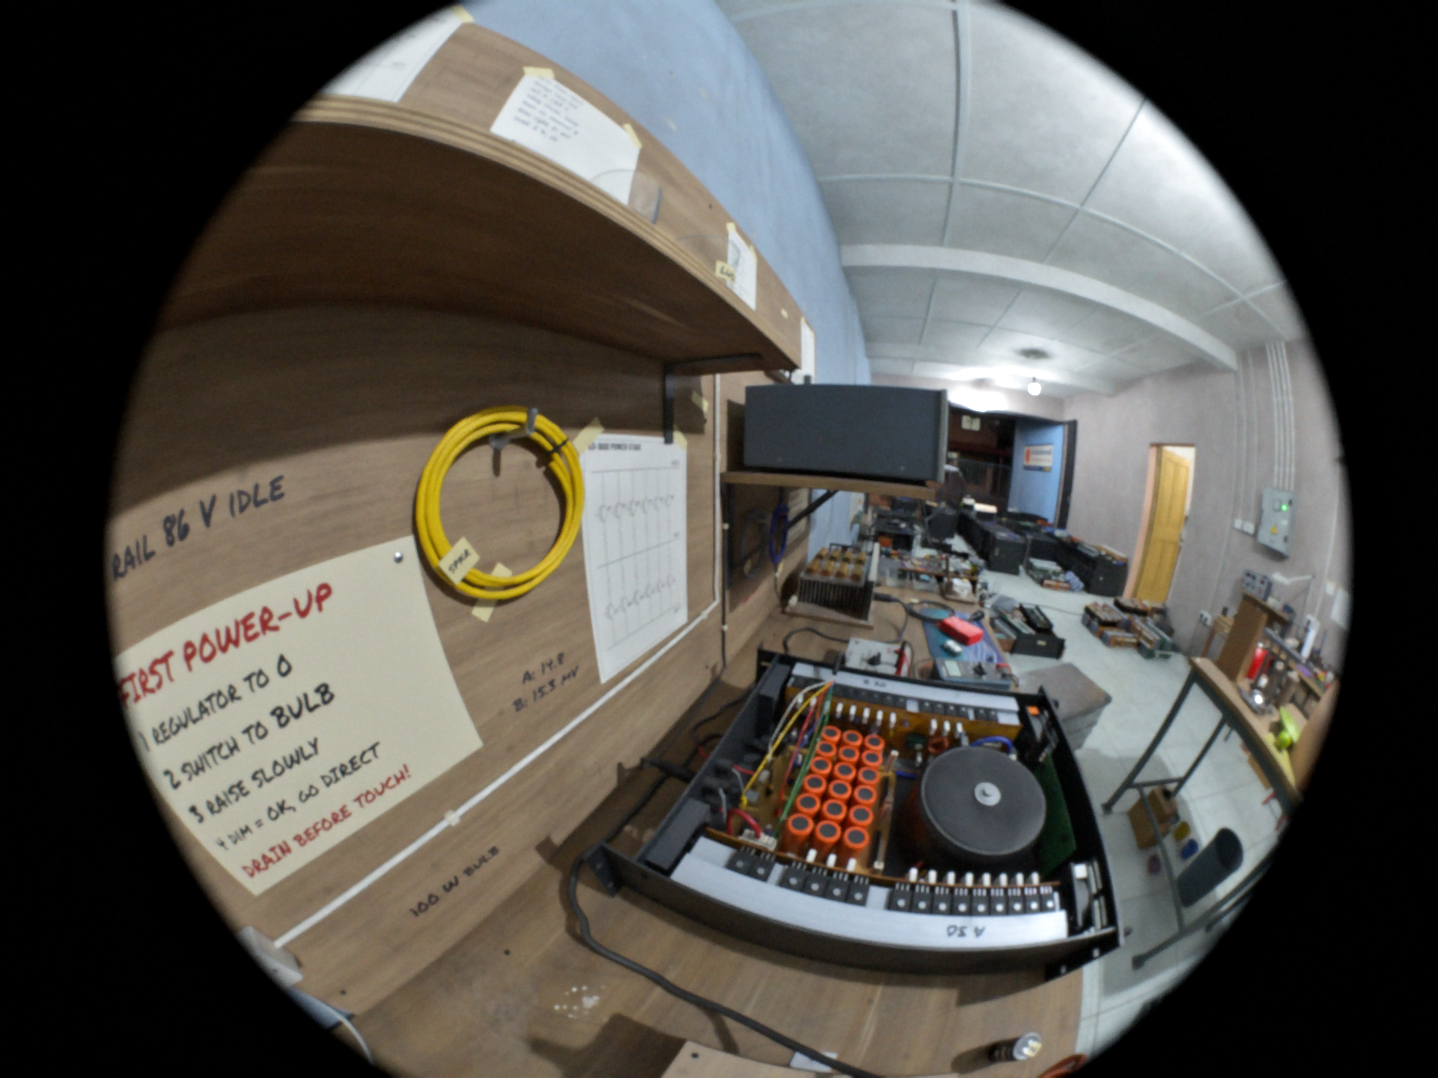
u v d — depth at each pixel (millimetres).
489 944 173
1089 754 1053
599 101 160
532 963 170
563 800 359
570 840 364
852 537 4418
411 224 67
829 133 815
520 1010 101
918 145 738
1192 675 475
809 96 573
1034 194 704
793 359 427
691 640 643
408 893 135
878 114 601
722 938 247
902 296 2677
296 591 110
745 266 612
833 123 735
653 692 543
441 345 181
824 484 575
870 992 154
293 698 99
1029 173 574
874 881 238
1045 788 308
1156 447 2120
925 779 362
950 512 5891
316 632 124
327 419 117
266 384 65
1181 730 793
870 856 328
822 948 187
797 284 1039
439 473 197
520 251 128
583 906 268
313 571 122
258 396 62
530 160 66
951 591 1194
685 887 230
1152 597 2572
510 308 201
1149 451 2202
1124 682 1466
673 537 541
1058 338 2349
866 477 684
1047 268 1309
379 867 119
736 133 462
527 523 300
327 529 132
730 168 490
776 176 728
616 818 416
